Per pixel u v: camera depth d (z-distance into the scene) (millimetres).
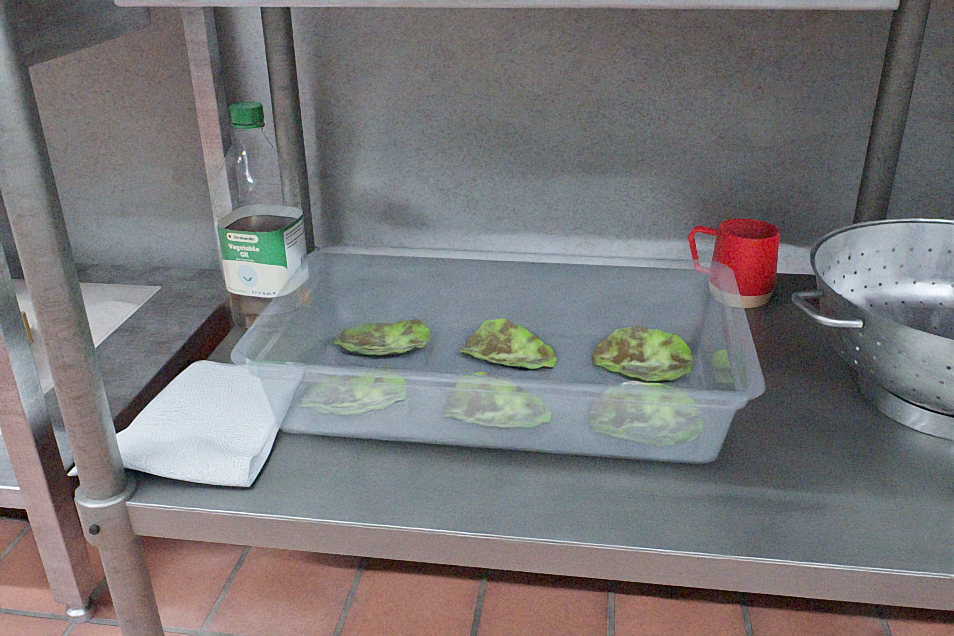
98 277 1457
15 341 881
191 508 826
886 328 841
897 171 1269
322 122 1364
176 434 920
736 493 834
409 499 834
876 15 1180
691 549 766
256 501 834
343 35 1298
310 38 1307
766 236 1202
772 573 760
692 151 1300
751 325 1141
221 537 837
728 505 819
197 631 1029
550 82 1285
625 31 1237
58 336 749
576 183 1348
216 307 1351
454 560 807
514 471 870
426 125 1342
